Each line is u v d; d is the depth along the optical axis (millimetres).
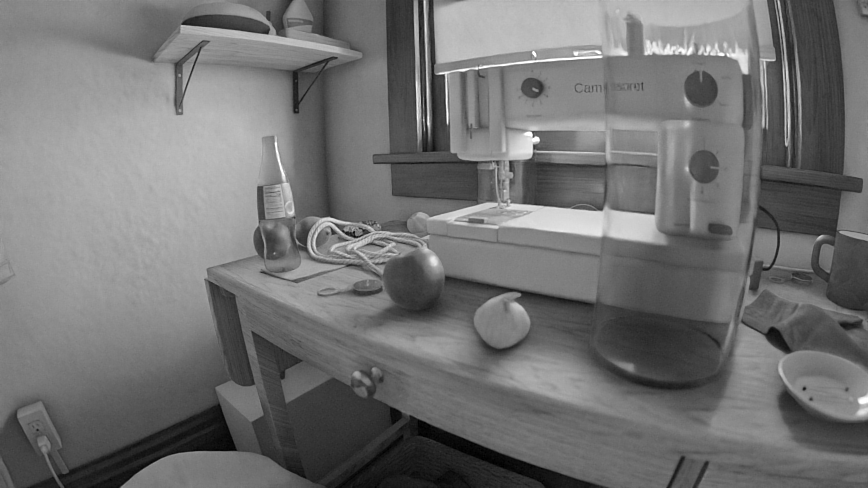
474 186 850
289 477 474
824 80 368
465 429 344
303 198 1111
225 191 899
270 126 980
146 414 739
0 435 411
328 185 1179
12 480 347
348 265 589
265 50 766
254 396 827
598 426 228
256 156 960
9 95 419
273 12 909
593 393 248
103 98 600
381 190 1046
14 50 401
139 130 687
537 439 295
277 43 729
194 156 814
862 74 320
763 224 499
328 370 465
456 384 298
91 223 623
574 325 360
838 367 181
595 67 370
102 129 614
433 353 323
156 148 730
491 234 454
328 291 481
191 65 758
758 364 239
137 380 725
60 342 567
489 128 461
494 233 451
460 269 492
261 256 622
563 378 272
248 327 607
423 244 686
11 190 460
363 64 991
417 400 375
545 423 288
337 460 967
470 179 852
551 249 416
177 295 815
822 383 181
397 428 1017
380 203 1059
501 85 434
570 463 279
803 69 389
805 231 448
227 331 639
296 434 841
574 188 713
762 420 176
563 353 309
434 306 426
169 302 798
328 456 936
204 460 475
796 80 414
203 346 881
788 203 462
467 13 786
